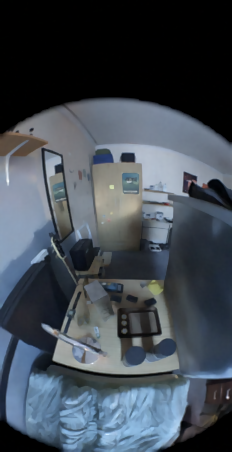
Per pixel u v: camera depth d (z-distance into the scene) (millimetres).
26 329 329
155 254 2335
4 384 151
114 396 303
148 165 1445
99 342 367
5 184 214
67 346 352
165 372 548
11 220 346
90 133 646
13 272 414
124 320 425
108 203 1758
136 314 426
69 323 426
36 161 313
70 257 1085
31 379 335
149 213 2148
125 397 307
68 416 182
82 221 1329
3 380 163
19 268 455
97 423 195
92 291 359
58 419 179
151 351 236
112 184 1496
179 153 975
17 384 239
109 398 294
